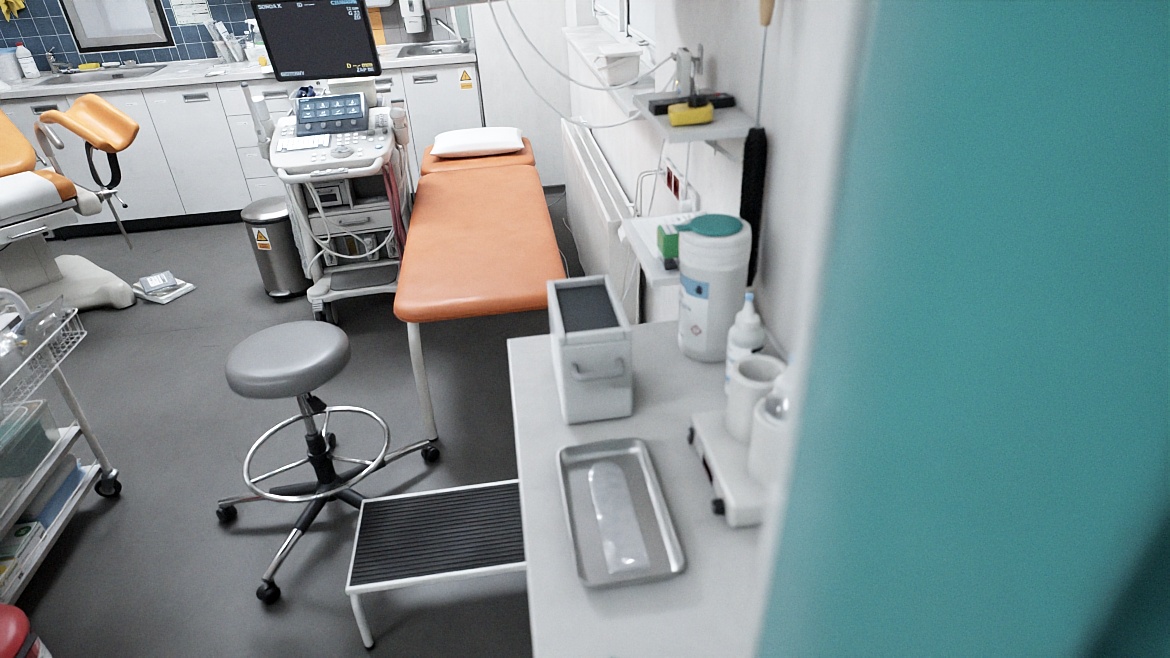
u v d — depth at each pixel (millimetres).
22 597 1944
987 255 174
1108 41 138
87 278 3453
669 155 1935
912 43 175
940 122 175
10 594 1792
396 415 2570
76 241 4231
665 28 1823
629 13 2643
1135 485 160
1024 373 175
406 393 2686
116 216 3220
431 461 2325
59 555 2070
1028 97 155
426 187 3111
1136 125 138
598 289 1174
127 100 3894
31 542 1898
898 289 201
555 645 782
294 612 1854
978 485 196
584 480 1004
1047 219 159
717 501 918
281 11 2671
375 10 4343
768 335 1312
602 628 797
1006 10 153
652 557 879
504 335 3018
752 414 960
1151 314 147
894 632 244
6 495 1850
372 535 1766
